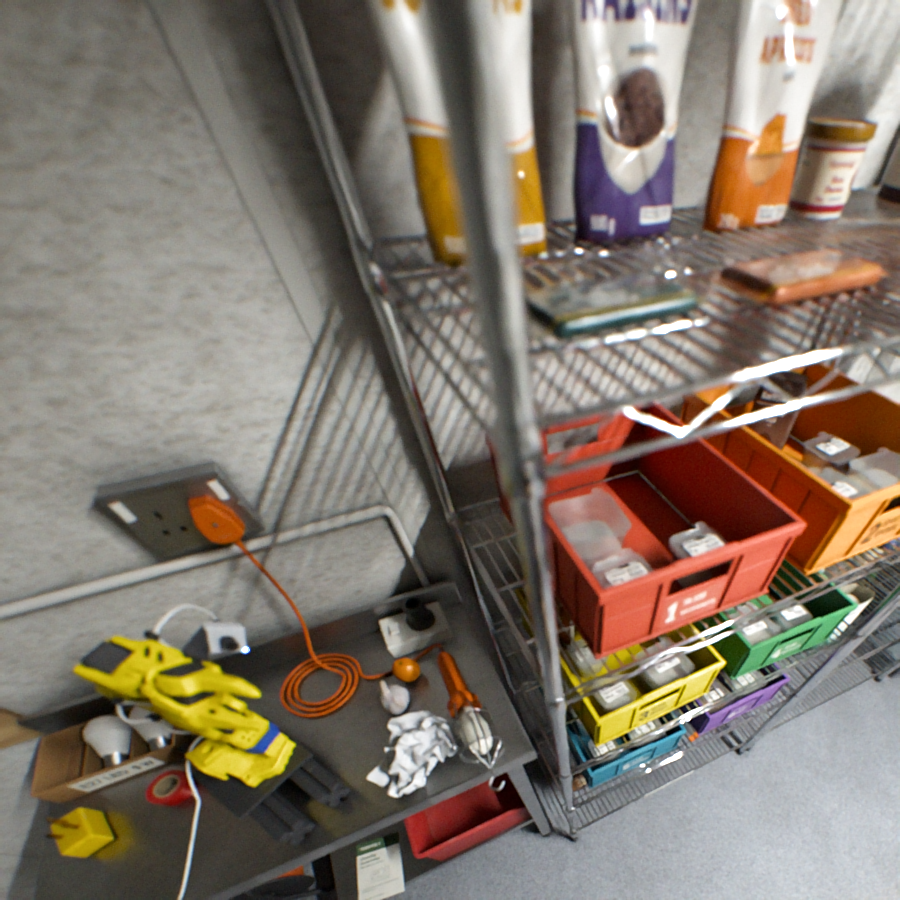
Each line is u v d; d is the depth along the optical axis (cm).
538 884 138.0
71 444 43.1
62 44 28.1
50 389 39.6
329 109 33.0
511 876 139.2
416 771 62.1
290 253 39.6
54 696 63.4
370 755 65.2
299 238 39.3
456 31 11.0
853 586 109.3
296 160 35.8
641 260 53.2
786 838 146.5
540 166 42.7
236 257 38.5
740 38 32.5
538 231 35.6
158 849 57.4
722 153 37.6
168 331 40.1
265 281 40.4
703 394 65.8
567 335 25.8
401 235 42.1
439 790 62.2
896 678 183.9
